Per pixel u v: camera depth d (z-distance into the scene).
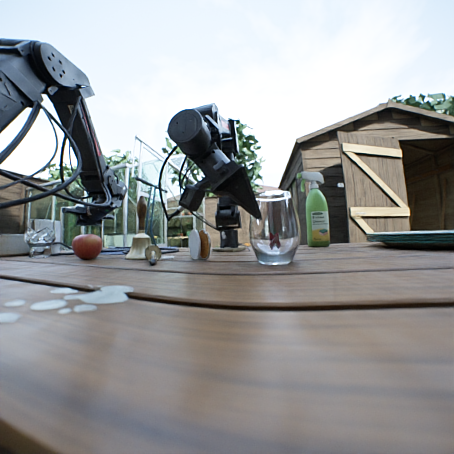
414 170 2.118
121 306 0.103
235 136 0.501
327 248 0.447
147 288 0.145
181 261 0.328
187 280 0.176
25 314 0.083
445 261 0.181
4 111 0.157
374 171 1.434
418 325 0.064
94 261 0.306
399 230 1.421
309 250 0.421
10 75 0.158
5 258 0.347
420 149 1.816
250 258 0.335
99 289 0.140
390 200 1.431
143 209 0.371
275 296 0.121
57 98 0.252
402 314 0.075
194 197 0.294
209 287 0.151
